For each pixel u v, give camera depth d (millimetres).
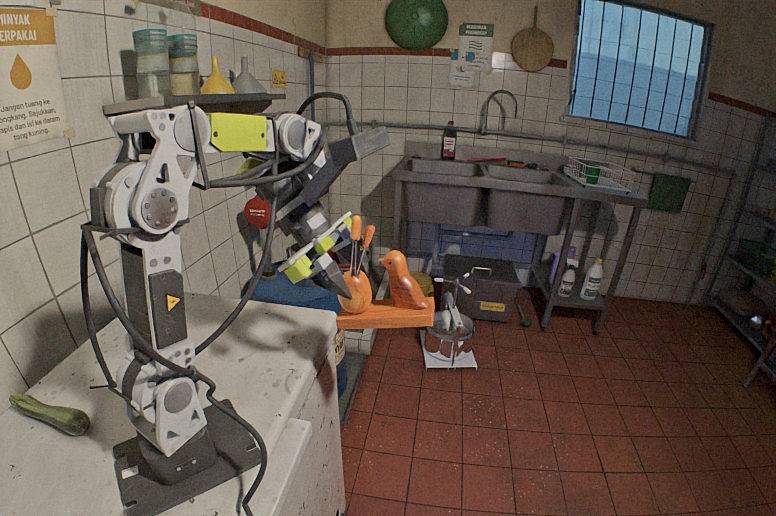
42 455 369
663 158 1935
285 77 1591
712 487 1051
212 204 1195
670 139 1881
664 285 2355
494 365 1816
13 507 293
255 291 1325
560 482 1190
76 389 488
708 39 1553
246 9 1155
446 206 1878
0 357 501
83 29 564
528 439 1386
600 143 2019
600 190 1699
